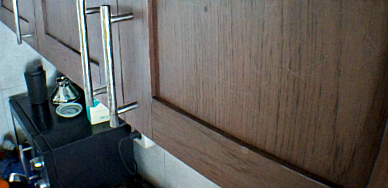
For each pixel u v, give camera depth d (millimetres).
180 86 377
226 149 315
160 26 393
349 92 212
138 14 414
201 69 344
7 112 1312
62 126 1059
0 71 1281
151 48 408
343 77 216
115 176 1075
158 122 411
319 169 235
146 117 433
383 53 189
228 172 315
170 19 376
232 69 308
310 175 239
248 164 292
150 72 412
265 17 270
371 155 197
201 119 353
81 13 459
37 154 971
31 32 855
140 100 439
